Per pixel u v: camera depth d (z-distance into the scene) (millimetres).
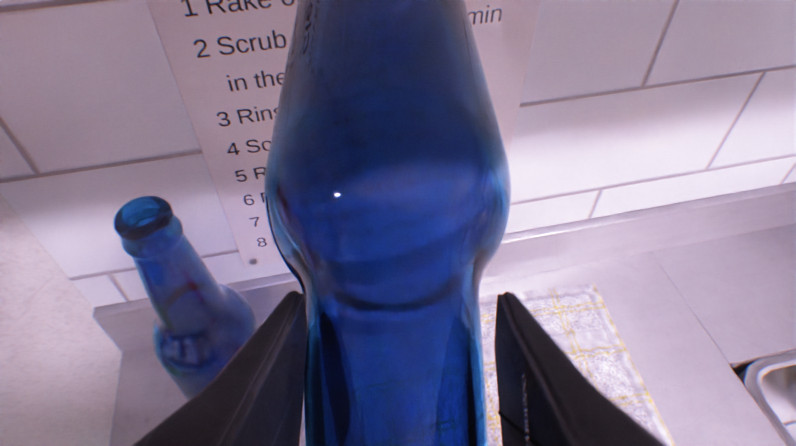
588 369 433
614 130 391
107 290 400
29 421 533
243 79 292
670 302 480
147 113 297
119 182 328
